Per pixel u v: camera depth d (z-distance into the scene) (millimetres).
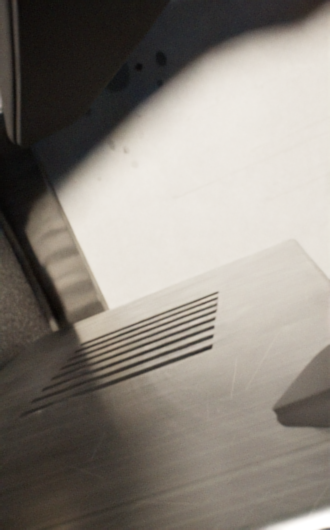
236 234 545
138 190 549
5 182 549
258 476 133
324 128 513
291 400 59
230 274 403
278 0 495
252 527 116
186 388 212
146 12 67
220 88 518
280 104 514
